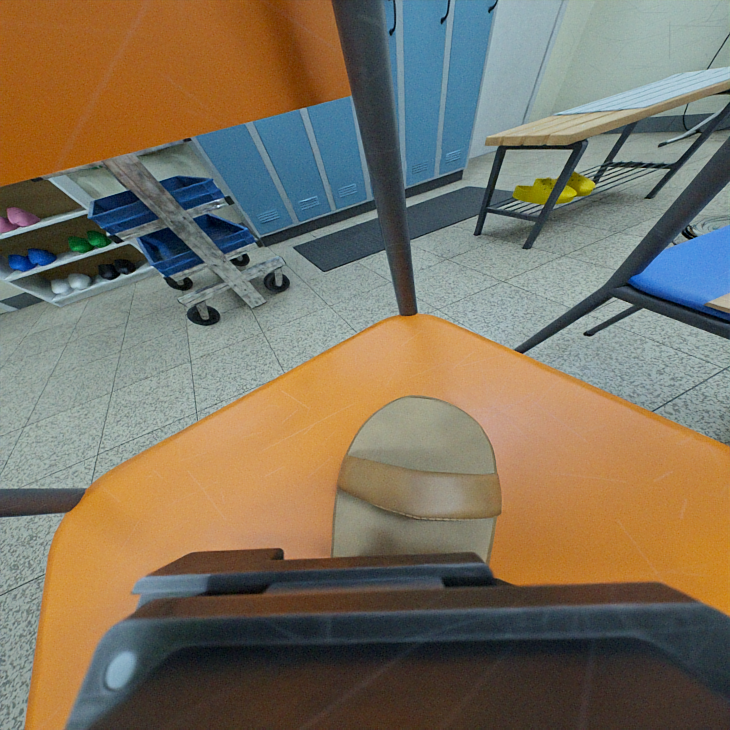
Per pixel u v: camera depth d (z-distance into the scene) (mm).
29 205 1301
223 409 208
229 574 55
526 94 1936
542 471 135
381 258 1203
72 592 135
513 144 763
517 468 139
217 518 149
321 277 1182
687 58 1498
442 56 1188
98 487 177
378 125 117
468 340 208
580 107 838
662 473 125
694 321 209
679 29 1461
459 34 1149
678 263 225
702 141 921
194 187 711
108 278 1534
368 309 937
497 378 179
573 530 117
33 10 64
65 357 1106
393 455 144
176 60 82
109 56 74
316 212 1545
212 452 180
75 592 135
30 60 67
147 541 148
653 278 220
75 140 79
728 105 837
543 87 1946
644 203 1103
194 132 95
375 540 118
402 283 207
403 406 161
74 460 700
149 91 83
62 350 1156
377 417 159
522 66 1764
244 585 53
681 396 522
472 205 1428
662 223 192
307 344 862
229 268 891
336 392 198
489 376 181
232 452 178
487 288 892
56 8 66
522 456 142
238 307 1130
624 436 139
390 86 108
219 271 879
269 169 1261
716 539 107
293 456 168
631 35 1600
